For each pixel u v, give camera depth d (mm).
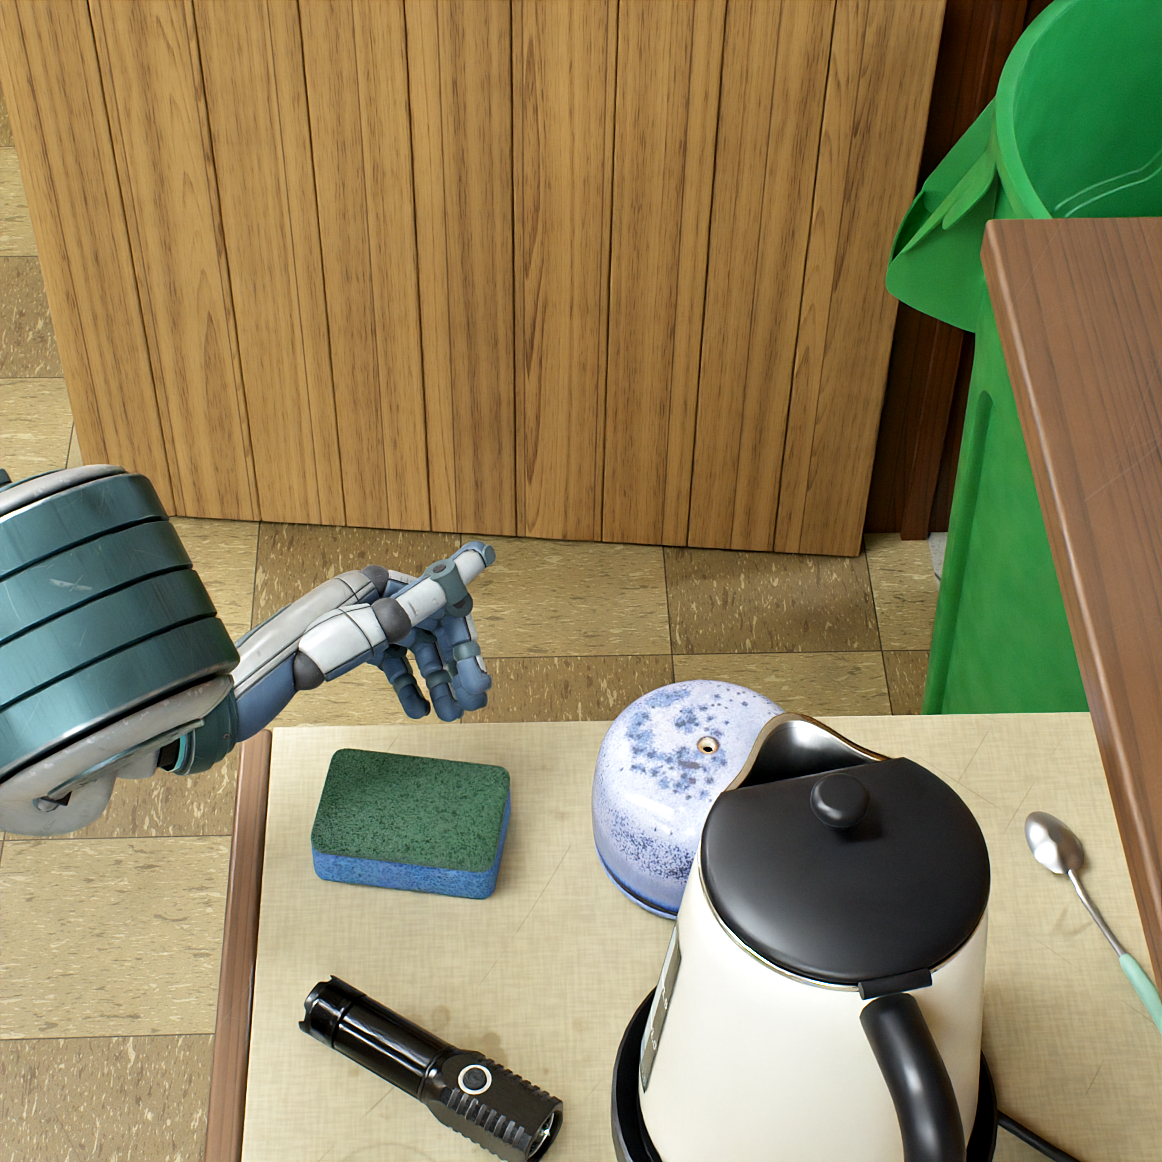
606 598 2514
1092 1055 1110
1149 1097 1095
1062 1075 1102
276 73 2118
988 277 907
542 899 1166
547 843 1190
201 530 2575
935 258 1958
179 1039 2132
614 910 1162
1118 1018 1124
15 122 2182
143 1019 2146
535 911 1161
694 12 2038
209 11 2073
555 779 1218
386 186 2207
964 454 2052
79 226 2271
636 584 2529
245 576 2528
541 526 2548
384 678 2432
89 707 678
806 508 2497
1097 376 849
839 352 2325
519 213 2220
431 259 2271
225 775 2341
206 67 2119
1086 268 891
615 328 2322
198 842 2284
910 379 2410
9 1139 2061
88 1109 2082
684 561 2554
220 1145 1070
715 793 1112
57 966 2184
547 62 2088
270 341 2368
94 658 680
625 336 2329
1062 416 834
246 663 1072
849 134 2124
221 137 2177
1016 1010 1126
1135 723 737
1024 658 2058
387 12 2060
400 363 2378
